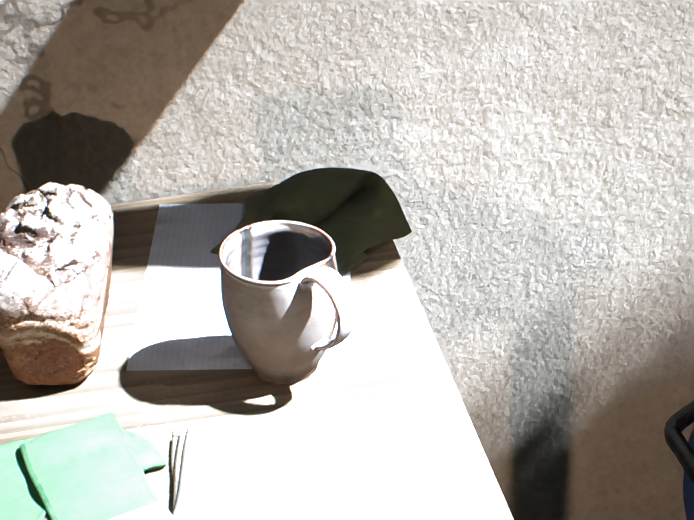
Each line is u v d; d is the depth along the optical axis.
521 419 2.013
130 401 1.500
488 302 1.914
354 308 1.451
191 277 1.631
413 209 1.826
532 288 1.919
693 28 1.797
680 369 2.034
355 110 1.747
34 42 1.625
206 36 1.665
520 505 2.083
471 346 1.939
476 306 1.912
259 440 1.453
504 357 1.959
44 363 1.488
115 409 1.492
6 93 1.644
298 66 1.706
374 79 1.735
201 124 1.713
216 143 1.728
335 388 1.515
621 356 2.001
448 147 1.797
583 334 1.971
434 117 1.775
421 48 1.730
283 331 1.465
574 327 1.962
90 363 1.500
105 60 1.652
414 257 1.858
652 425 2.069
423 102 1.762
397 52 1.725
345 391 1.512
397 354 1.550
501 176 1.832
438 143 1.792
